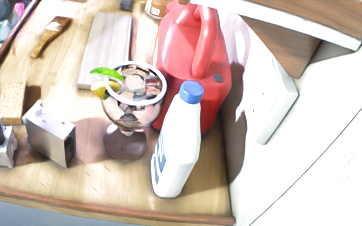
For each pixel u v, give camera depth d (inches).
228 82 24.42
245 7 10.85
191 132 19.87
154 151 24.50
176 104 19.75
